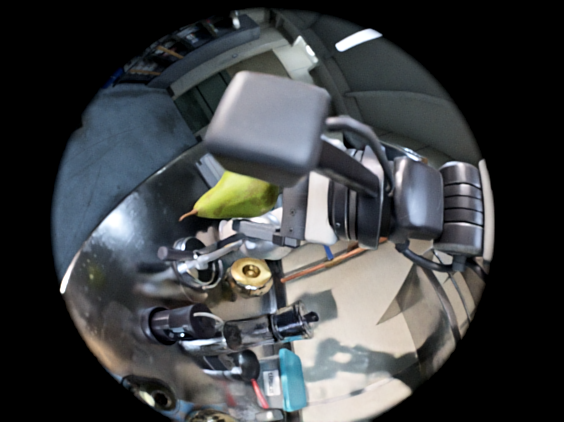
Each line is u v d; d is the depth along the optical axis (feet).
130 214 0.870
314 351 1.666
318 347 1.687
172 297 0.948
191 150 1.947
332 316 1.917
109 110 3.112
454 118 1.660
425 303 0.876
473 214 0.167
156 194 1.164
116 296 0.581
